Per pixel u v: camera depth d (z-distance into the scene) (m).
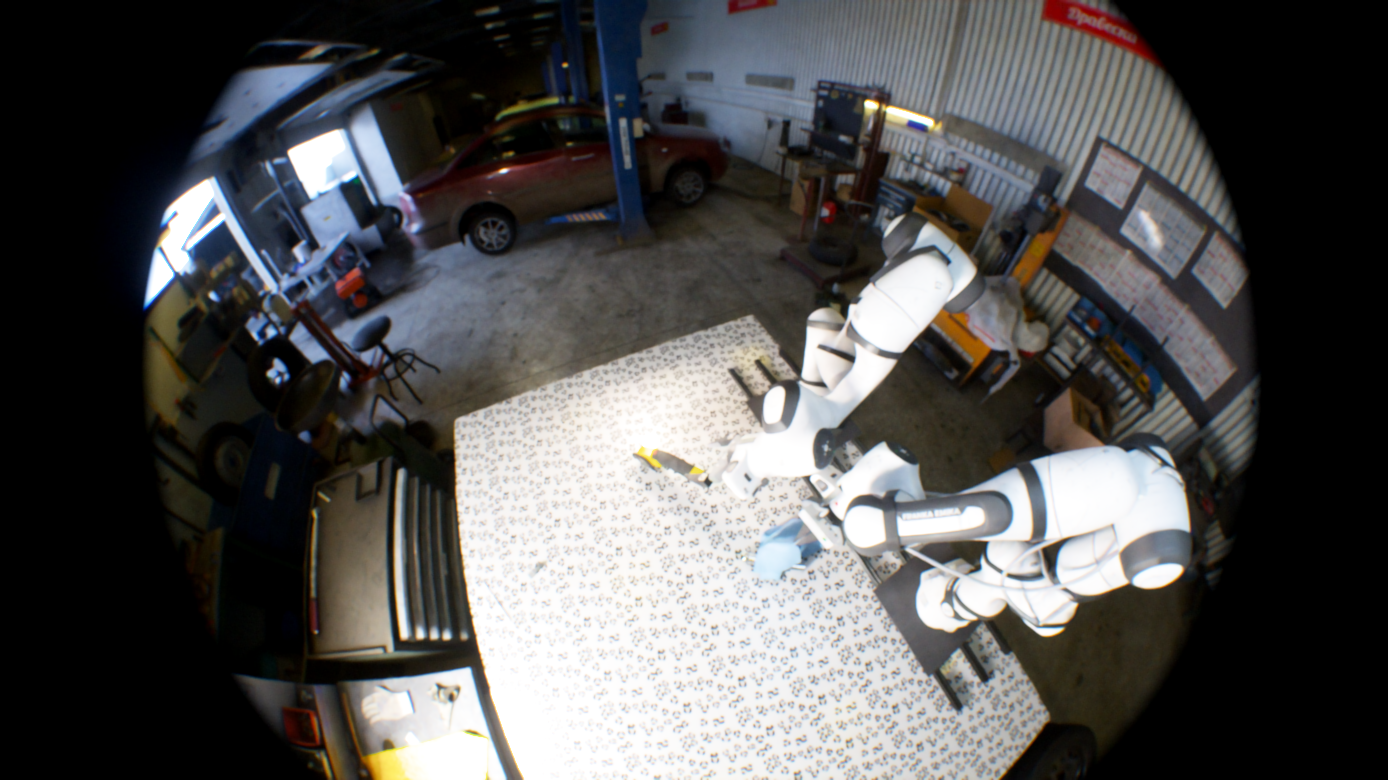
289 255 2.500
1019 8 1.076
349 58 1.878
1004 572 0.356
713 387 1.166
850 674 0.586
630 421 1.075
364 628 0.553
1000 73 1.672
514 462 0.968
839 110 3.301
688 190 4.068
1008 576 0.396
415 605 0.719
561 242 3.718
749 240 3.643
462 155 2.652
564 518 0.860
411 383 2.289
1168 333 1.130
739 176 5.287
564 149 3.068
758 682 0.594
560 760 0.445
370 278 3.610
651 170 3.644
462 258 3.652
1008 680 0.480
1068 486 0.243
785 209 4.298
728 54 4.988
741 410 1.102
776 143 5.098
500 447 1.001
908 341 0.476
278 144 2.628
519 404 1.117
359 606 0.591
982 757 0.352
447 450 1.763
